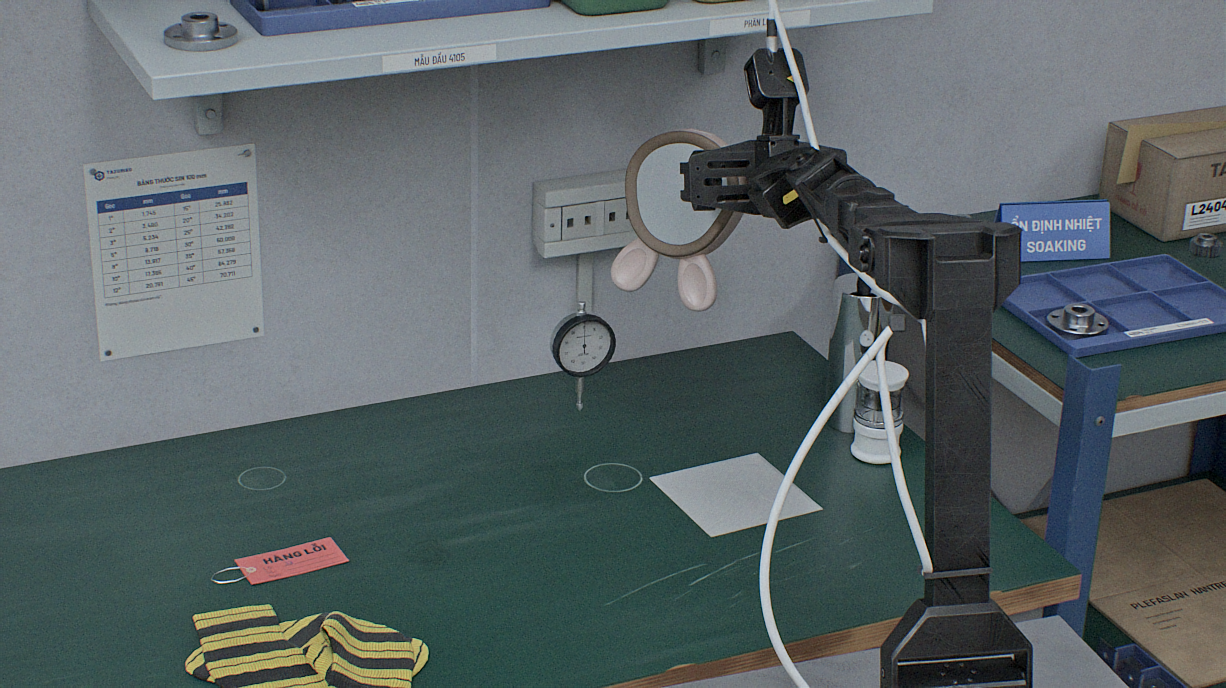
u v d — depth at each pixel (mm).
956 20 2276
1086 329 2078
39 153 1918
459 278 2152
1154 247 2299
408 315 2145
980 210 2396
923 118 2311
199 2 1856
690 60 2160
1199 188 2300
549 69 2098
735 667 1775
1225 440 2675
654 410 2161
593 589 1853
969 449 1441
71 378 2021
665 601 1839
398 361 2162
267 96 1987
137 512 1950
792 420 2150
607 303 2239
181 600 1819
